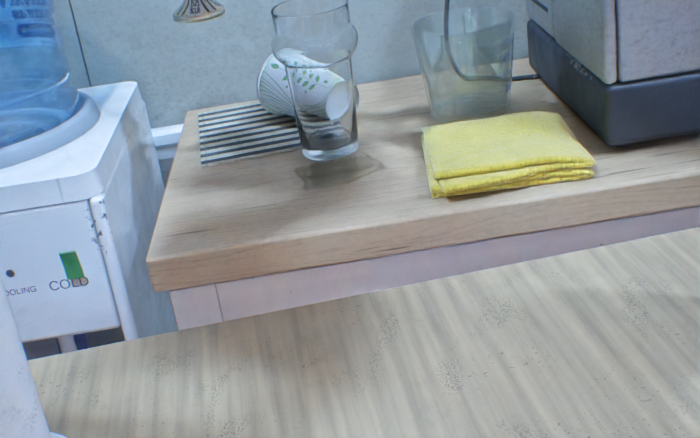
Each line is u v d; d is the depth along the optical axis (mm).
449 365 689
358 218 874
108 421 684
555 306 743
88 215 909
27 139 954
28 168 925
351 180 962
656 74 897
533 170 875
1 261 919
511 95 1140
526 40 1297
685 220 895
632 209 873
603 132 924
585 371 659
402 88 1227
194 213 940
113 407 699
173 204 969
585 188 866
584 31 935
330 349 731
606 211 872
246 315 900
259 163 1045
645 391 629
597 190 864
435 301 776
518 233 875
